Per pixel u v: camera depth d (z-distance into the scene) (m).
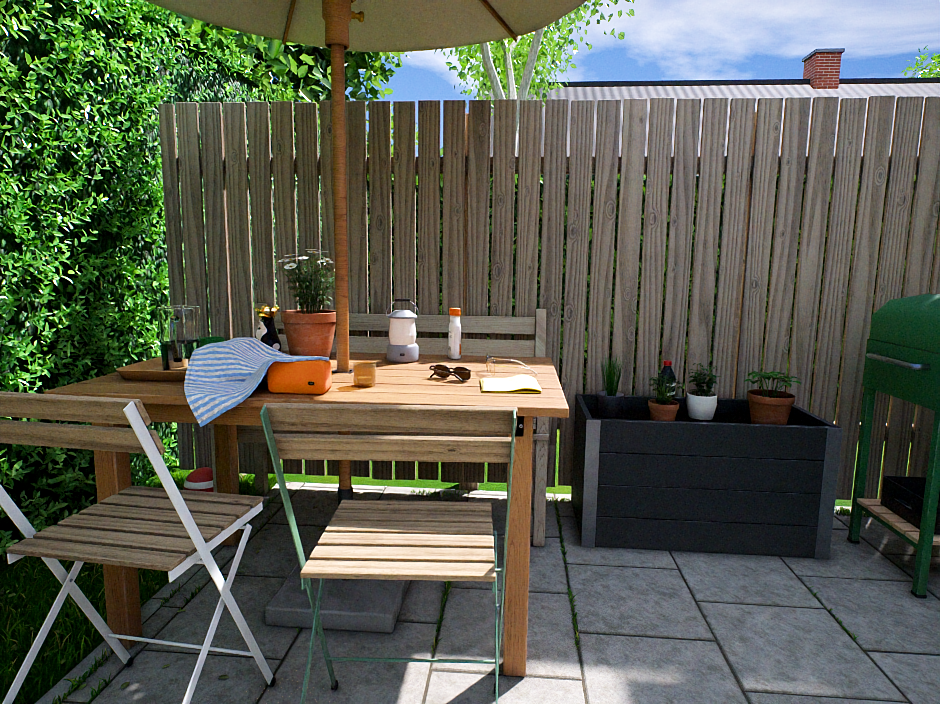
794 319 2.494
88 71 2.339
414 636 1.678
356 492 2.728
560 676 1.524
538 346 2.516
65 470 2.282
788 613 1.815
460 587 1.941
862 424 2.231
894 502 2.116
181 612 1.778
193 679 1.170
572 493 2.625
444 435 2.181
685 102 2.408
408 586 1.937
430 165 2.526
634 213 2.485
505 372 1.803
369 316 2.589
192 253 2.667
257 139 2.571
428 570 1.100
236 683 1.481
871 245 2.426
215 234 2.646
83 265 2.304
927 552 1.886
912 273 2.428
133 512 1.336
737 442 2.125
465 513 1.354
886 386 2.083
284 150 2.568
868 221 2.414
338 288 1.730
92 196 2.412
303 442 0.996
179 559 1.130
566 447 2.651
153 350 2.782
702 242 2.479
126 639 1.597
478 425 0.967
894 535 2.360
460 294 2.593
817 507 2.135
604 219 2.498
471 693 1.460
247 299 2.676
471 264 2.571
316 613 1.232
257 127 2.564
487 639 1.669
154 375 1.594
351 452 1.008
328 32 1.621
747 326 2.512
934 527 1.873
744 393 2.552
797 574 2.050
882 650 1.648
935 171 2.367
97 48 2.379
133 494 1.445
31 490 2.149
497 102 2.468
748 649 1.640
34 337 2.126
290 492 2.715
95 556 1.135
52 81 2.181
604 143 2.456
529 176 2.499
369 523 1.295
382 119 2.516
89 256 2.434
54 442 1.061
